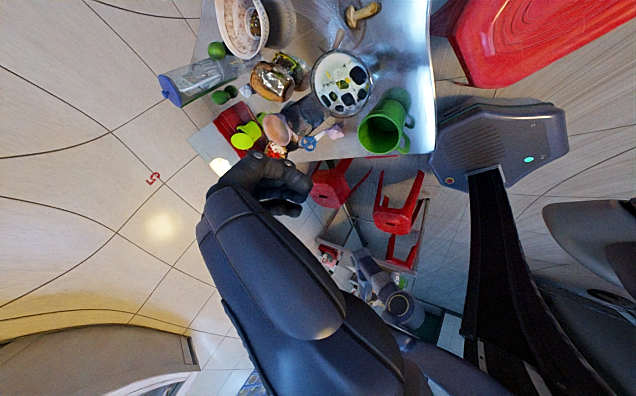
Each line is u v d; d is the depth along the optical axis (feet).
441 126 2.063
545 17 0.751
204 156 2.325
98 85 1.238
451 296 7.625
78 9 1.178
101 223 1.390
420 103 0.828
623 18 0.720
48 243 1.176
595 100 1.412
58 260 1.218
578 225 0.323
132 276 1.670
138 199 1.703
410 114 0.918
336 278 6.454
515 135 1.404
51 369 1.142
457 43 0.915
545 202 2.146
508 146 1.517
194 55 1.397
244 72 1.334
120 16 1.294
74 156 1.198
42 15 1.105
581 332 2.554
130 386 1.233
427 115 0.856
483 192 1.776
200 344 2.459
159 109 1.705
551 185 1.962
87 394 1.113
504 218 1.355
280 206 0.448
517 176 1.664
